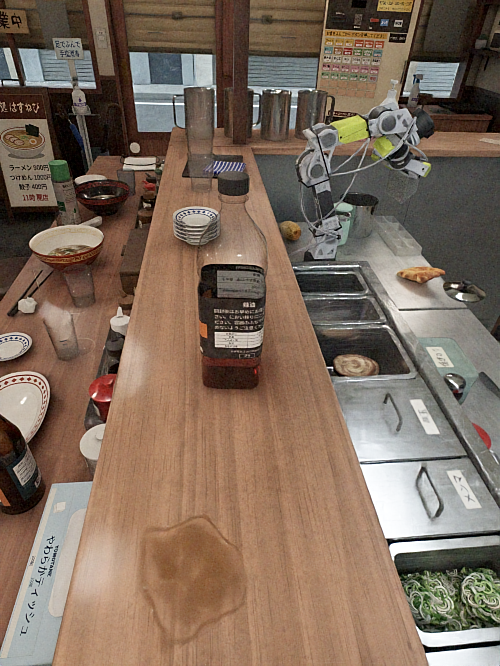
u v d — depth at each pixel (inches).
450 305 47.36
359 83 118.81
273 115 61.00
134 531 16.10
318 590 14.70
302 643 13.46
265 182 64.86
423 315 45.60
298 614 14.10
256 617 13.99
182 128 61.97
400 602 14.49
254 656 13.15
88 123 137.85
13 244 122.31
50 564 21.71
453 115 129.88
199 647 13.28
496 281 80.70
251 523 16.51
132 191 69.74
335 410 21.31
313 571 15.19
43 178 127.99
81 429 30.99
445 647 18.53
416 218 70.95
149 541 15.82
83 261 46.13
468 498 21.67
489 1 120.78
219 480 17.95
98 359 37.05
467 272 78.78
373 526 16.59
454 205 70.10
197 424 20.29
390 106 41.62
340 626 13.87
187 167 51.14
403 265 54.42
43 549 22.28
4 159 124.18
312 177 41.97
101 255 52.04
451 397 26.98
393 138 41.58
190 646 13.29
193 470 18.29
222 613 14.04
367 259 55.38
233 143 60.78
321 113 62.32
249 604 14.28
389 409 26.34
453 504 21.40
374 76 116.89
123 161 82.44
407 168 45.17
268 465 18.62
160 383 22.37
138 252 46.13
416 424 25.46
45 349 37.85
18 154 124.12
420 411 26.28
